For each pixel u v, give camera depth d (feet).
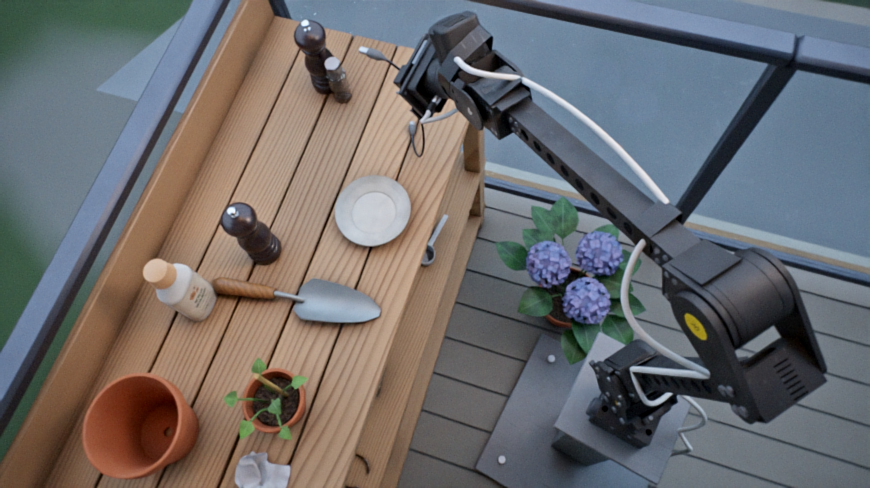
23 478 3.151
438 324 5.549
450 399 5.626
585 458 4.988
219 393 3.418
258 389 3.213
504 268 6.022
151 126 3.491
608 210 2.259
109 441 3.113
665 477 5.295
